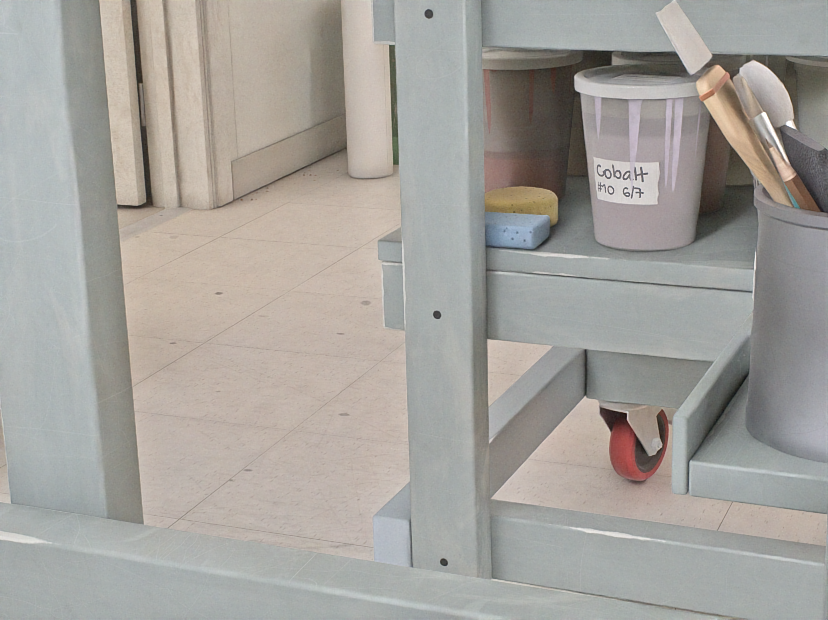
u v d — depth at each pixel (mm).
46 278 860
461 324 1389
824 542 1849
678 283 1344
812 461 783
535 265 1389
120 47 3410
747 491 781
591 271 1371
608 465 2082
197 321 2726
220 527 1936
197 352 2569
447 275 1381
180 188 3499
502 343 2566
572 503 1972
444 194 1361
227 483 2063
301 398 2353
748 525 1898
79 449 884
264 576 814
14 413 894
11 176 851
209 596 828
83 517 888
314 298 2834
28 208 852
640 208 1362
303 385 2406
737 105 803
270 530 1924
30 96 832
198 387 2412
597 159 1369
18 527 879
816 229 757
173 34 3401
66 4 817
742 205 1523
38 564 867
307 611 807
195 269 3038
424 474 1445
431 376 1415
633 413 1960
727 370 857
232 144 3556
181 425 2264
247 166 3603
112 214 870
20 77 831
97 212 857
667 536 1422
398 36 1338
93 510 892
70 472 891
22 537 868
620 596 1446
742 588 1398
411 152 1362
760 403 807
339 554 1856
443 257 1378
